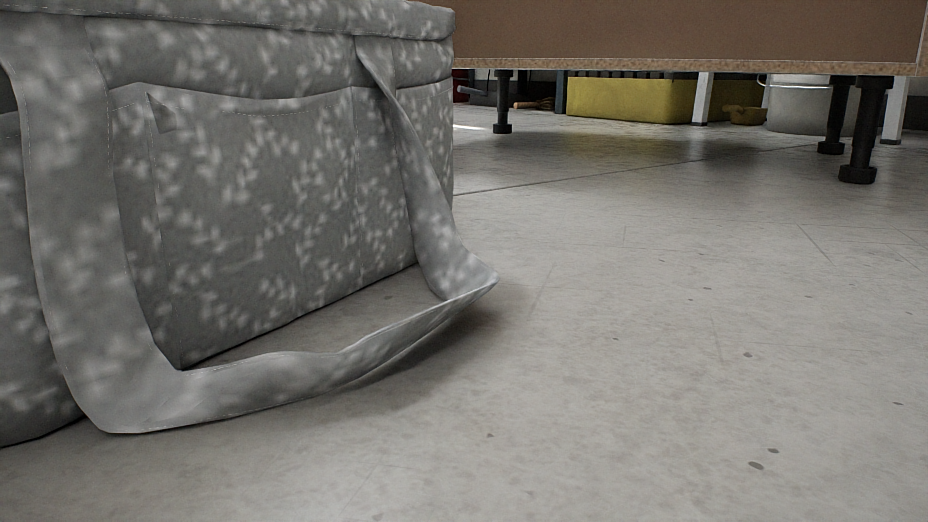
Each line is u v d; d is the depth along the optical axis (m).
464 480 0.220
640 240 0.538
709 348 0.328
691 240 0.540
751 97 1.984
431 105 0.439
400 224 0.431
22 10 0.207
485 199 0.703
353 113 0.374
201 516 0.200
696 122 1.716
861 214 0.649
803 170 0.947
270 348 0.323
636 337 0.341
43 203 0.214
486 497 0.212
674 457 0.234
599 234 0.557
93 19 0.231
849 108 1.466
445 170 0.475
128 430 0.240
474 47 0.980
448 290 0.386
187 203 0.278
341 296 0.391
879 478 0.221
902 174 0.926
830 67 0.761
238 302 0.314
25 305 0.221
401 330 0.285
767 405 0.271
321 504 0.207
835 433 0.249
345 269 0.388
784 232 0.571
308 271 0.360
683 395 0.280
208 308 0.299
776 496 0.212
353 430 0.251
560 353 0.321
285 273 0.343
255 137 0.306
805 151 1.188
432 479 0.221
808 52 0.780
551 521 0.200
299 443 0.241
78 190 0.226
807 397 0.278
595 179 0.841
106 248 0.237
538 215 0.628
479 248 0.509
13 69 0.203
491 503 0.209
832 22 0.759
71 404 0.246
